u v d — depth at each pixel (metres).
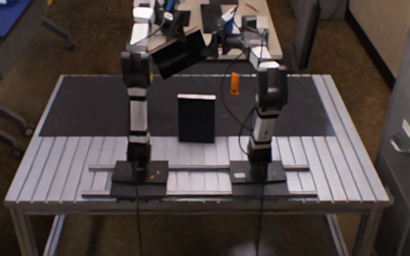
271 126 1.652
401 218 1.899
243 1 3.322
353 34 4.686
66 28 4.793
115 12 5.129
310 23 2.907
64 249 2.520
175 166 1.886
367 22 4.400
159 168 1.867
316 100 2.318
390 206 2.007
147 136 1.746
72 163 1.952
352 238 2.584
